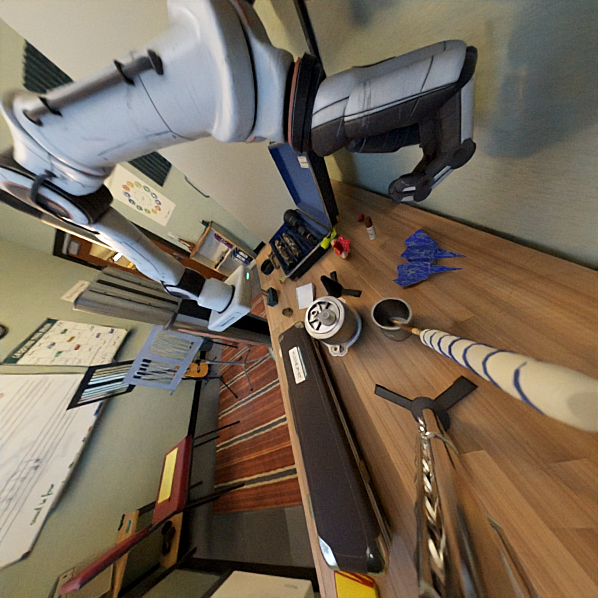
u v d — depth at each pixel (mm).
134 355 2007
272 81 132
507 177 205
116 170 1647
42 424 1289
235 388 1766
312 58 129
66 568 1062
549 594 139
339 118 136
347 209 525
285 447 1109
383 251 376
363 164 445
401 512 210
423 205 359
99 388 1080
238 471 1303
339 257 466
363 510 197
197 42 119
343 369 333
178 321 661
